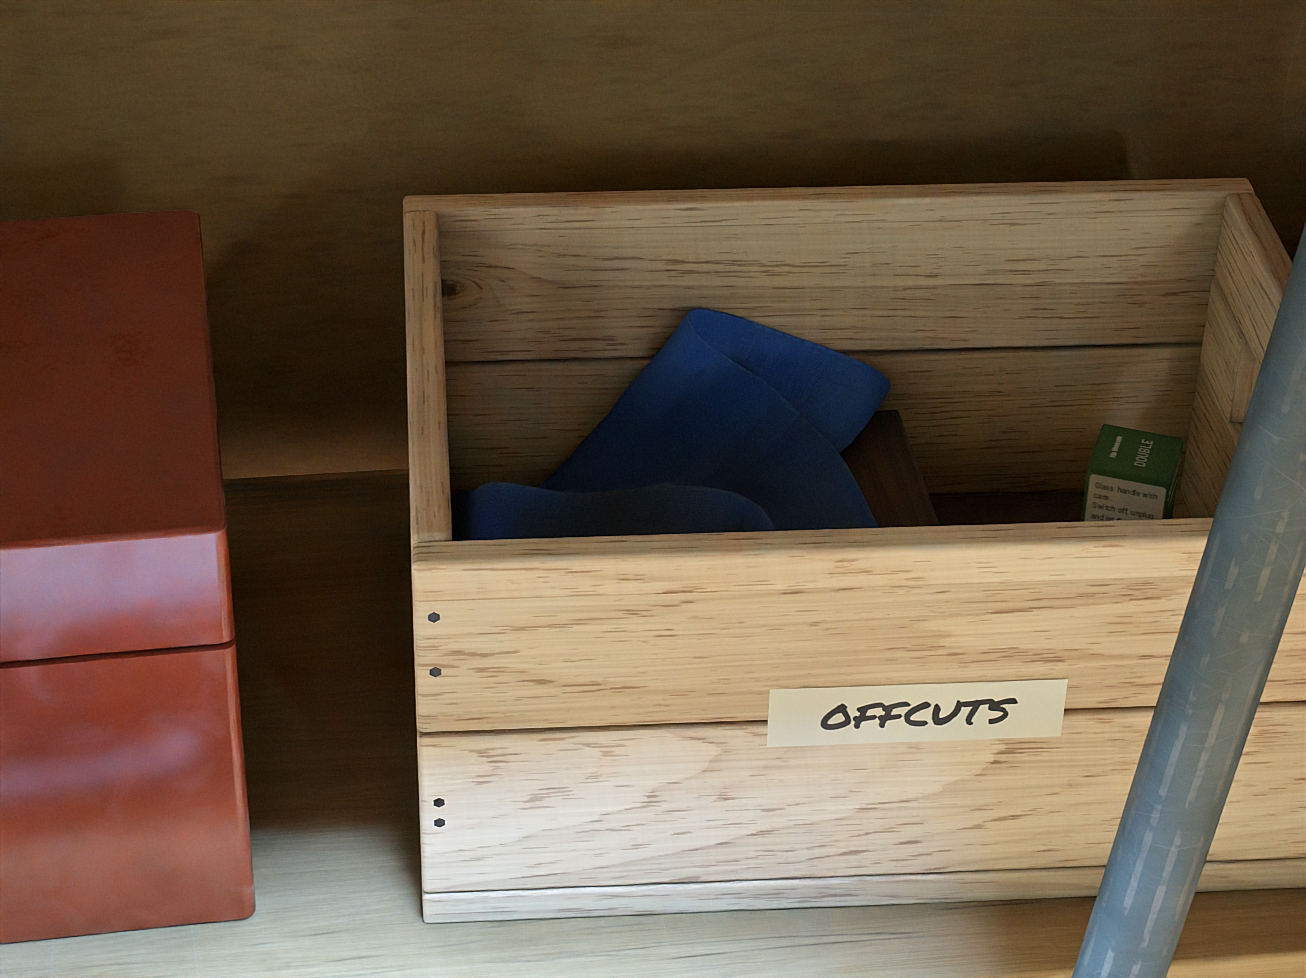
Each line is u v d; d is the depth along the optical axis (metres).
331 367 1.117
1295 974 0.903
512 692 0.851
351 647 1.016
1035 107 1.094
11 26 1.020
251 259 1.085
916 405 1.055
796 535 0.837
